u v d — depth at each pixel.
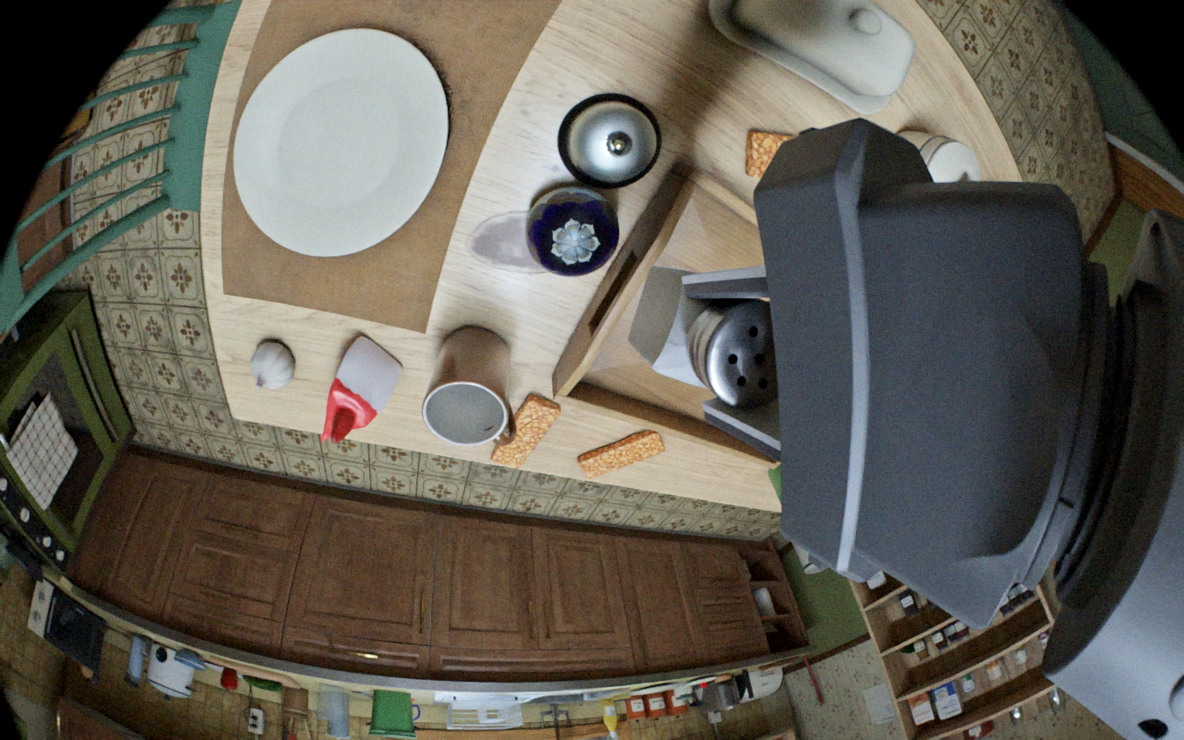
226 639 0.850
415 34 0.125
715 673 1.757
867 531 0.076
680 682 1.790
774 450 0.113
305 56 0.095
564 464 0.544
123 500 0.751
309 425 0.395
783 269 0.068
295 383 0.343
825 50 0.134
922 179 0.053
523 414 0.438
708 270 0.334
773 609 2.397
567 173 0.252
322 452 1.358
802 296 0.067
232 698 1.022
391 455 1.461
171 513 0.918
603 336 0.321
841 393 0.068
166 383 0.826
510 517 1.906
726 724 2.191
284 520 1.247
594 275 0.333
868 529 0.076
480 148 0.220
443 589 1.454
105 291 0.398
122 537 0.690
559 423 0.479
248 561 1.068
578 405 0.403
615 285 0.317
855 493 0.075
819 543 0.090
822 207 0.052
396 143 0.192
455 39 0.139
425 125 0.183
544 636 1.532
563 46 0.163
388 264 0.276
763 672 2.205
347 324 0.312
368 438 0.436
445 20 0.122
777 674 2.244
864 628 2.149
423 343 0.353
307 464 1.389
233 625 0.900
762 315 0.114
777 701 2.469
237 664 0.847
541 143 0.227
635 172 0.234
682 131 0.231
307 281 0.260
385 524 1.499
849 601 2.307
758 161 0.243
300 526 1.275
